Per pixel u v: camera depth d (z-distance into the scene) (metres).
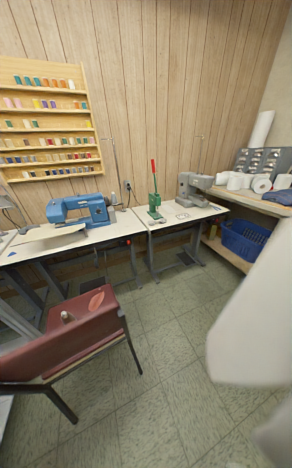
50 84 0.825
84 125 0.975
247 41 1.096
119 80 0.935
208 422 0.739
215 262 1.737
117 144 1.118
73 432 0.732
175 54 0.975
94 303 0.863
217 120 1.327
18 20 0.691
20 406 0.816
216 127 1.358
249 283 0.200
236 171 1.590
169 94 1.079
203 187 1.110
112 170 1.202
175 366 0.933
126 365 0.949
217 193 1.333
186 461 0.651
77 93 0.870
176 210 1.298
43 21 0.718
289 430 0.181
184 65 1.024
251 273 0.211
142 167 1.285
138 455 0.669
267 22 1.082
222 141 1.461
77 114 0.934
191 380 0.874
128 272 1.661
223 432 0.712
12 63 0.740
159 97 1.065
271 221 1.573
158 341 1.058
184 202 1.319
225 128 1.399
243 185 1.320
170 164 1.373
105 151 1.111
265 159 1.305
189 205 1.313
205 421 0.743
